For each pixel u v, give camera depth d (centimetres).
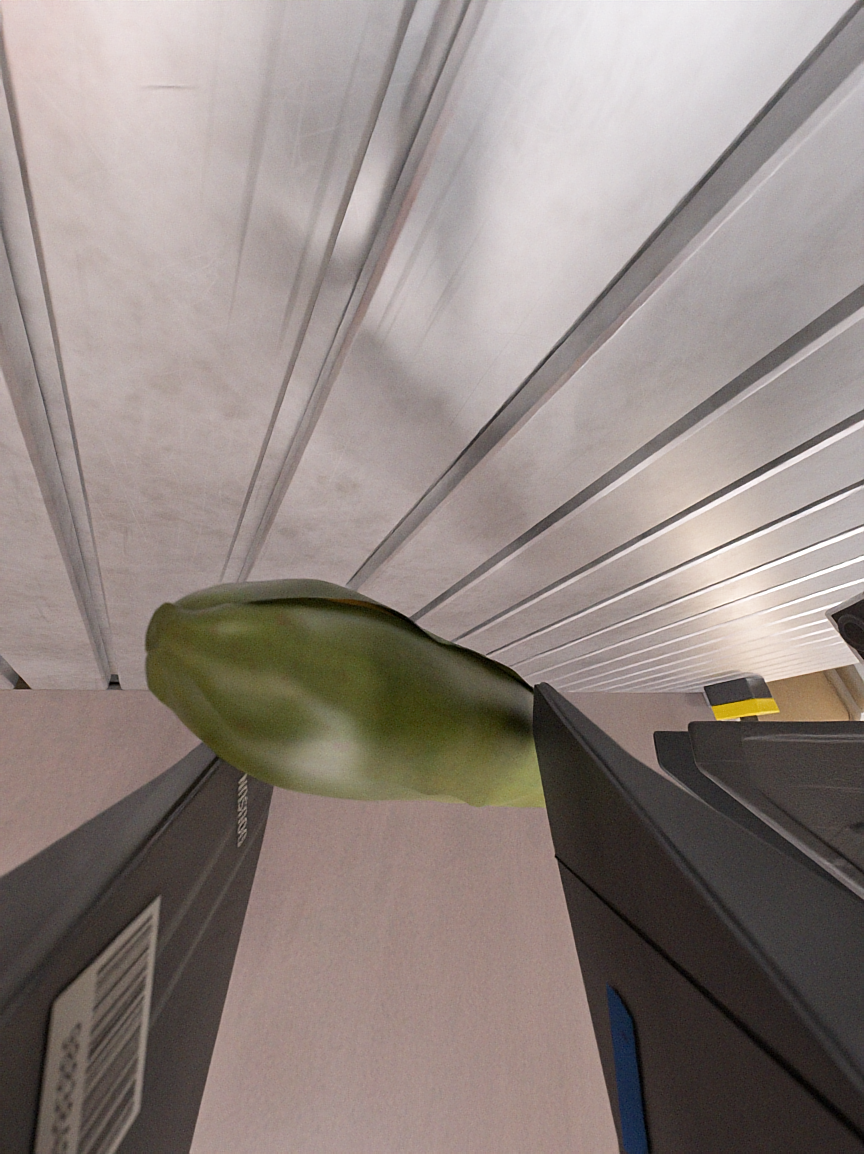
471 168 6.7
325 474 12.7
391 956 33.5
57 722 29.5
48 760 28.4
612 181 7.0
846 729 10.1
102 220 6.7
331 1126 27.6
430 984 34.1
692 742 11.3
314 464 12.3
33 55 5.2
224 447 11.3
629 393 11.2
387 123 6.9
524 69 5.8
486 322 9.0
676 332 9.7
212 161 6.3
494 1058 34.1
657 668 49.4
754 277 8.7
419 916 35.9
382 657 5.9
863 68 6.2
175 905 5.1
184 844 5.2
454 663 7.7
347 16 5.2
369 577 19.7
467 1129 31.1
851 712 138.8
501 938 38.6
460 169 6.7
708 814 5.2
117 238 7.0
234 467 12.1
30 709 29.1
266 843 32.6
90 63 5.3
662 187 7.2
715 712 67.2
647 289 8.8
